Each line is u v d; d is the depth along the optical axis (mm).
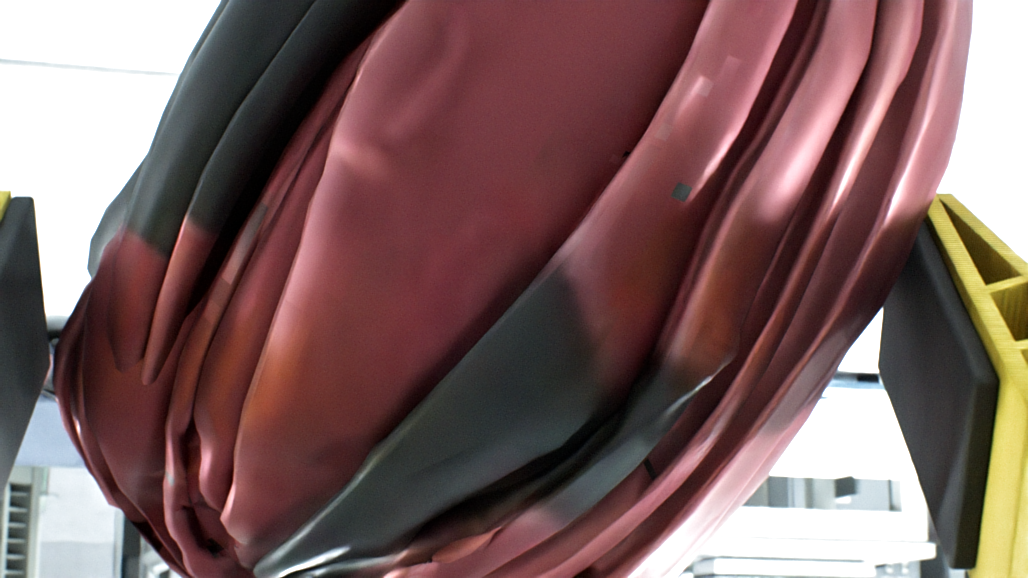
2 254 169
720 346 155
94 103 761
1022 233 961
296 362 153
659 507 168
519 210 150
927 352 167
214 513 171
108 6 652
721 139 151
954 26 168
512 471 157
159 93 748
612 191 149
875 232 162
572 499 158
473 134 150
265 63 155
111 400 167
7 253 169
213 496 165
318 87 158
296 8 154
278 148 159
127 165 852
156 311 161
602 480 158
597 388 154
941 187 875
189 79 157
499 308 152
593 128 150
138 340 164
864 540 4047
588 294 149
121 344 164
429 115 149
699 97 150
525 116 149
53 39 686
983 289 162
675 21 152
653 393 154
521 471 158
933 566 7203
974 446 154
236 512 164
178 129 157
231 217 160
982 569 157
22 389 175
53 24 670
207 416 161
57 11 657
